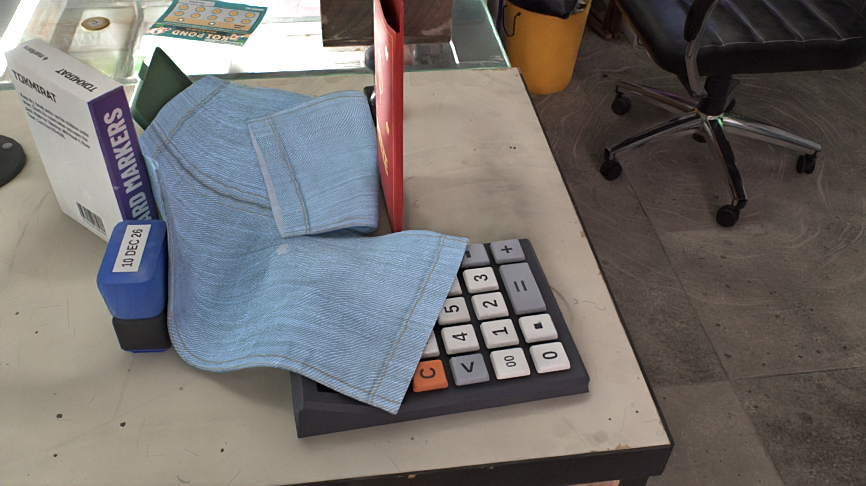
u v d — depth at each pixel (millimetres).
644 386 485
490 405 462
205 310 515
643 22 1809
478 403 459
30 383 473
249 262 533
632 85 2252
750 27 1742
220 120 647
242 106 669
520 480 456
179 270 489
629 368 495
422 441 452
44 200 596
